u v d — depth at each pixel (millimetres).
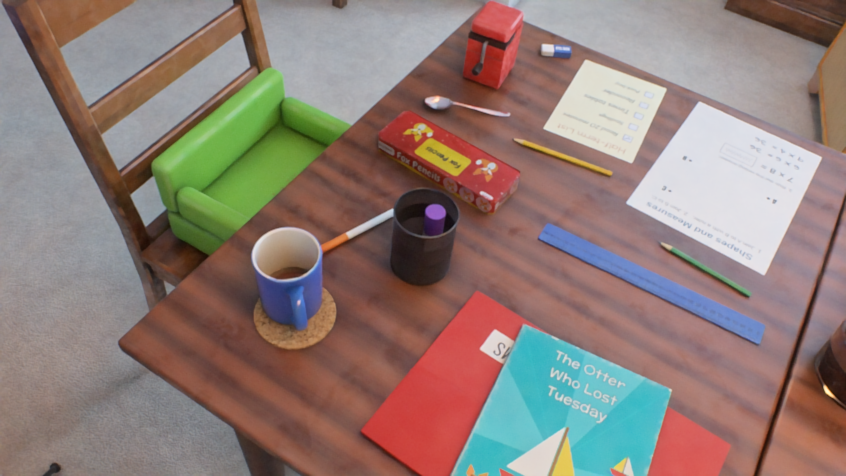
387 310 890
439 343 858
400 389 814
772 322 924
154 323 853
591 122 1147
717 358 883
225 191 1272
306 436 779
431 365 838
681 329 906
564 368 843
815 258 1000
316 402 805
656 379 857
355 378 828
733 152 1127
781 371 878
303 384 818
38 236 1841
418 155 1026
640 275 953
